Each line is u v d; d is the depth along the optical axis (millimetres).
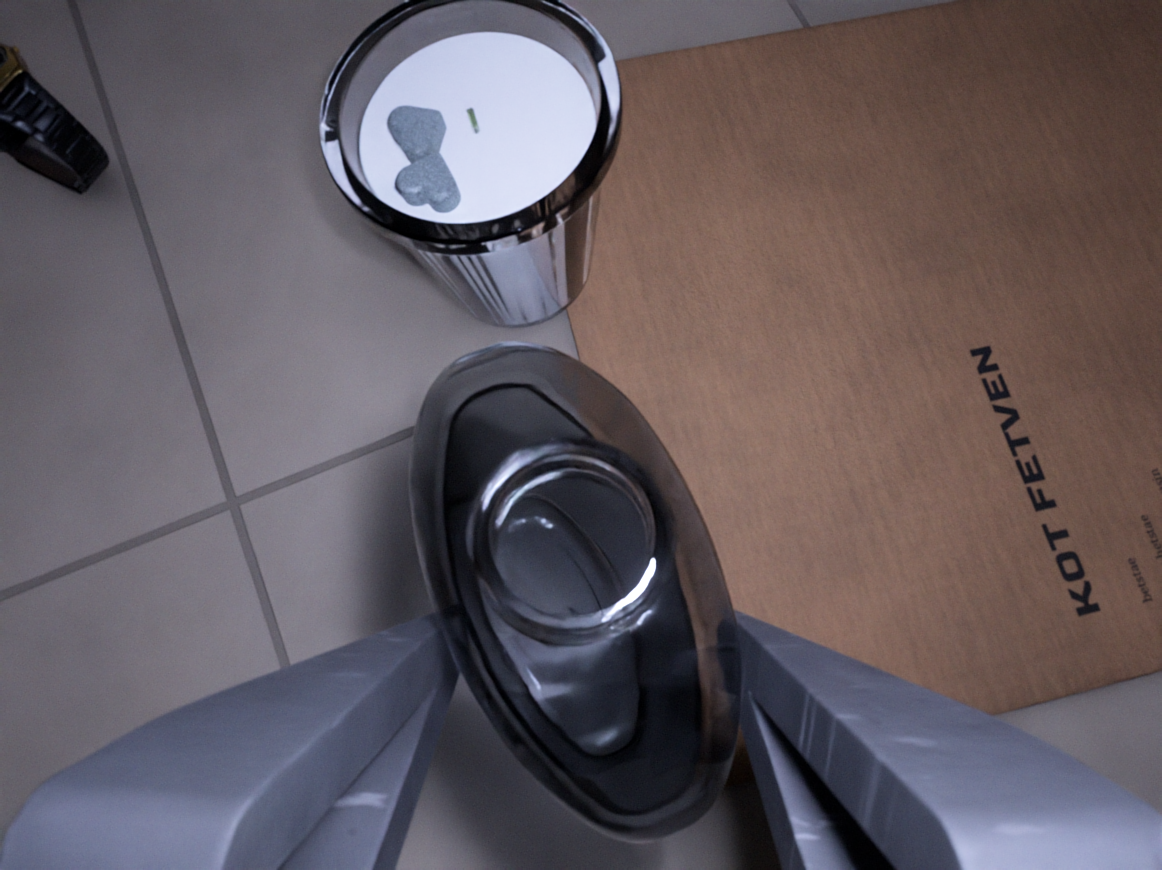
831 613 279
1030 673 274
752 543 285
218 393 301
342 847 103
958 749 81
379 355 308
